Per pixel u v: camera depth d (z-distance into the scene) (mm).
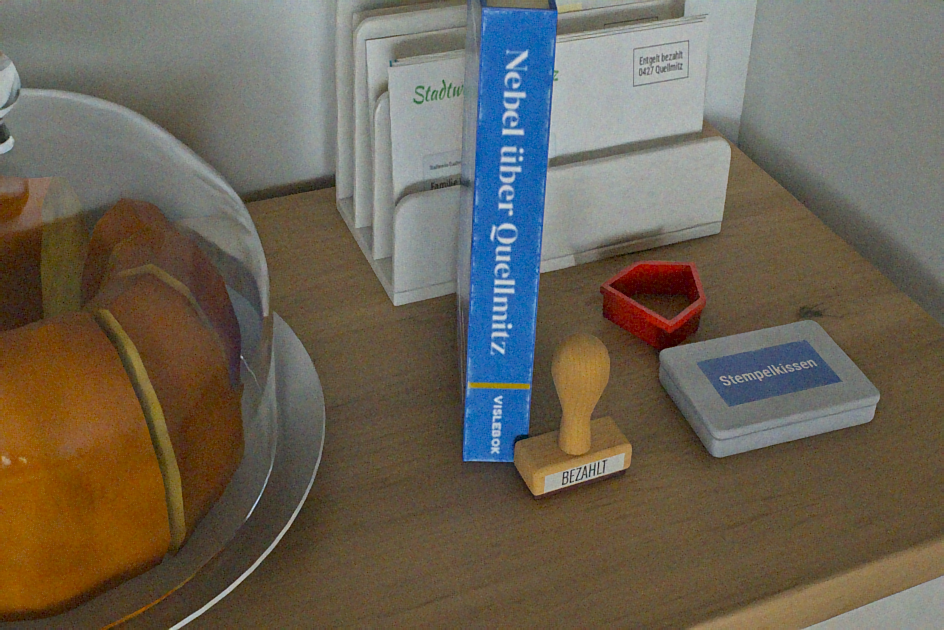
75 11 765
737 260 818
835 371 697
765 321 764
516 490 632
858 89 888
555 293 776
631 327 744
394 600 570
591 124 787
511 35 550
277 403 661
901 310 781
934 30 812
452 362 714
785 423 663
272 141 856
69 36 769
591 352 606
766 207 875
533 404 688
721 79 1000
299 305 751
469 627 560
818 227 857
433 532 606
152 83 803
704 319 762
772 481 648
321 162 878
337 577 579
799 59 944
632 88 793
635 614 571
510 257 597
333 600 568
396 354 717
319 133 868
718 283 795
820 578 595
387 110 739
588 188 779
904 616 661
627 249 813
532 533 609
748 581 591
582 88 778
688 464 655
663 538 611
